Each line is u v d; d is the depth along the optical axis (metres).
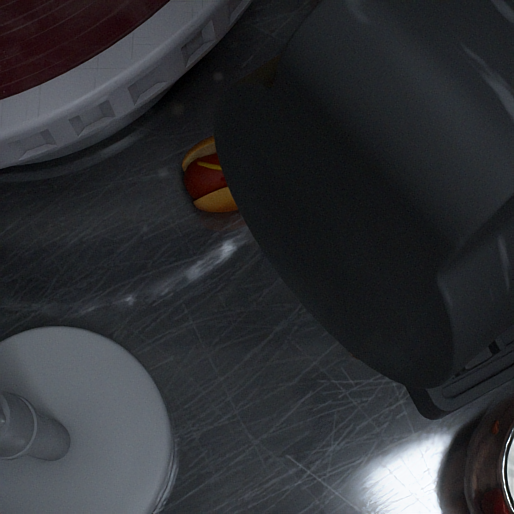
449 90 0.124
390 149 0.127
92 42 0.421
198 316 0.565
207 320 0.564
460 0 0.129
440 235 0.128
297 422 0.548
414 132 0.125
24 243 0.580
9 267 0.577
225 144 0.170
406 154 0.126
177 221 0.579
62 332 0.544
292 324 0.562
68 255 0.577
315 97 0.133
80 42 0.421
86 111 0.431
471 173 0.122
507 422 0.451
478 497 0.460
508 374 0.261
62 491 0.519
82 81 0.418
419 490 0.536
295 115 0.141
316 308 0.181
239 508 0.537
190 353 0.560
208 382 0.556
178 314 0.566
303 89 0.135
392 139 0.127
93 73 0.418
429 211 0.127
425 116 0.124
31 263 0.577
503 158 0.121
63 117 0.419
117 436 0.526
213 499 0.539
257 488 0.540
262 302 0.565
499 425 0.456
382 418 0.546
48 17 0.425
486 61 0.126
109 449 0.524
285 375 0.555
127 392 0.532
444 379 0.153
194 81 0.601
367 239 0.146
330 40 0.128
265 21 0.609
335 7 0.128
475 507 0.467
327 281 0.169
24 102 0.417
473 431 0.542
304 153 0.146
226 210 0.561
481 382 0.261
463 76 0.124
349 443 0.544
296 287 0.183
